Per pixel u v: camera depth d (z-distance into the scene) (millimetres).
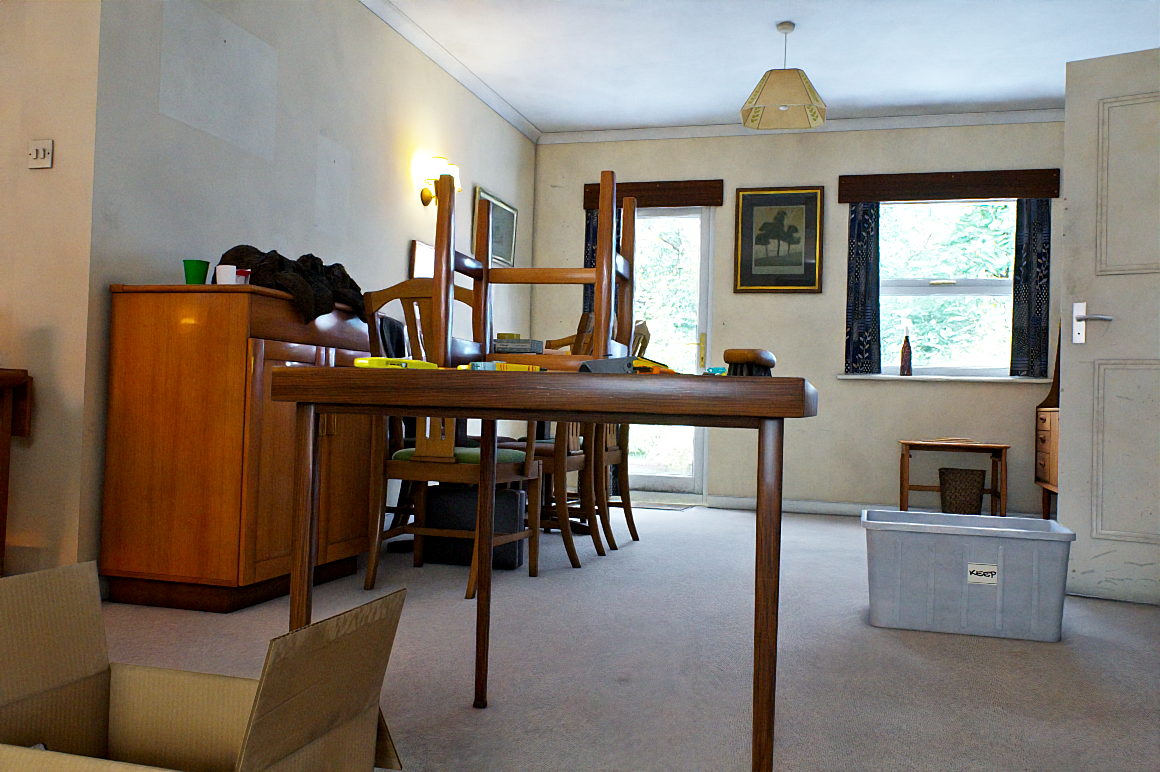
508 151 6402
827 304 6350
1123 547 3585
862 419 6268
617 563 4099
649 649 2664
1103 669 2599
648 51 5218
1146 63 3601
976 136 6138
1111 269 3636
